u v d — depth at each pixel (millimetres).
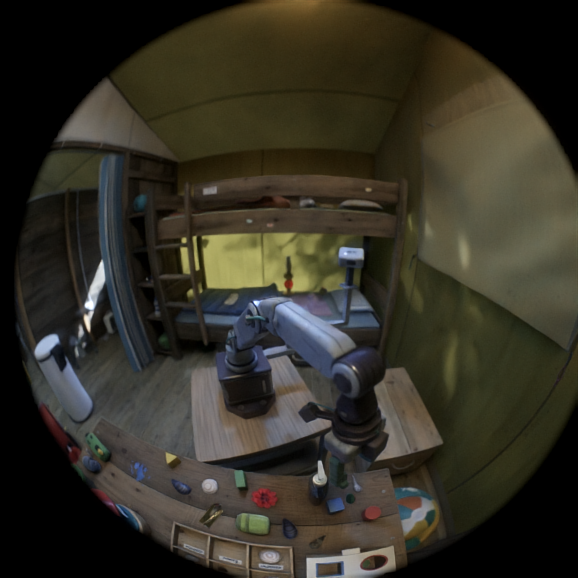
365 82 987
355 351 222
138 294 1525
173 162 1809
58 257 1053
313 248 2364
